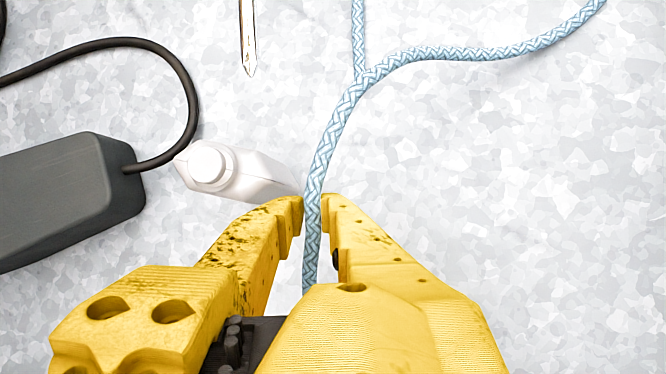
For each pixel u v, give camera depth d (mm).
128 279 84
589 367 180
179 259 217
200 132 221
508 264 189
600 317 181
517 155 192
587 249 184
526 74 194
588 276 183
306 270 152
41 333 228
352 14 206
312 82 212
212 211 216
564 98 190
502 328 187
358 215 130
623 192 183
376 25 208
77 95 236
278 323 81
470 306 86
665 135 182
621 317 179
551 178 189
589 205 185
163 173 223
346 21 211
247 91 218
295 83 214
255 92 217
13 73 239
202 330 73
